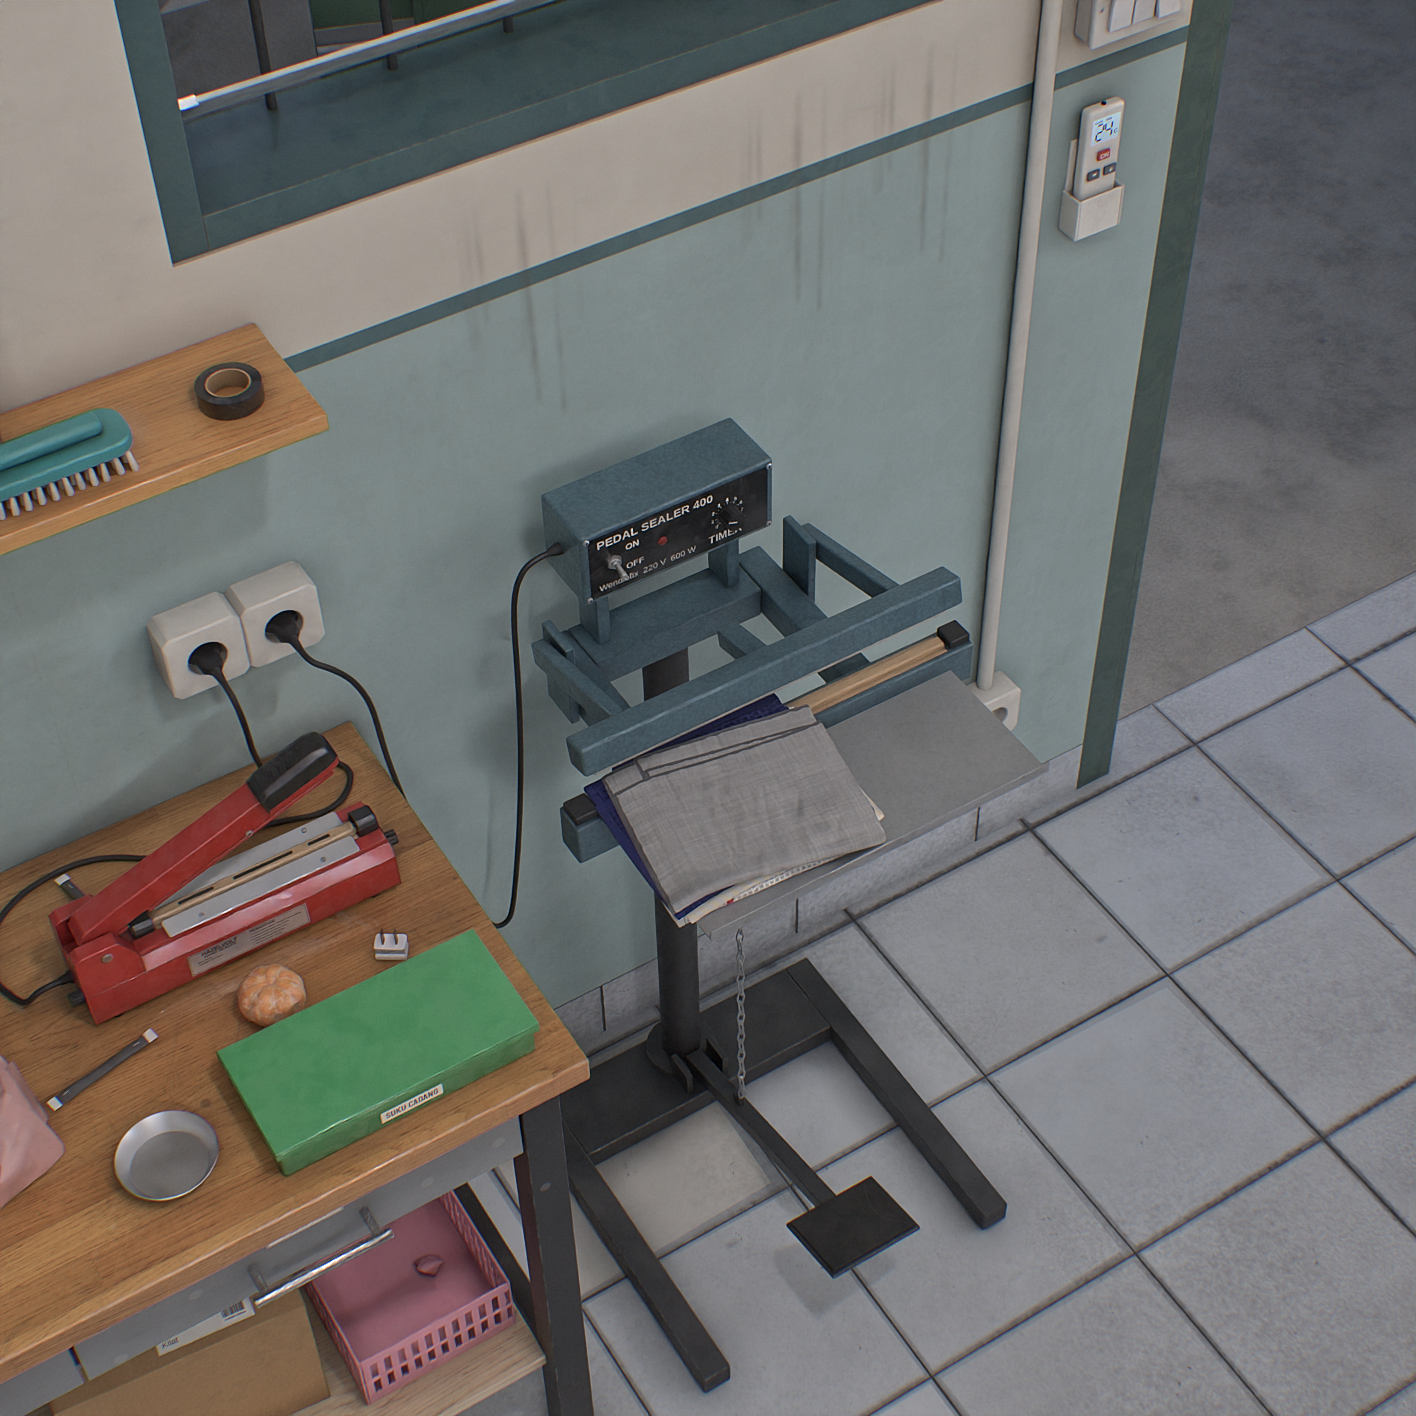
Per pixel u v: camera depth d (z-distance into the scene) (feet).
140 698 7.241
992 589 9.309
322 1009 6.801
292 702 7.619
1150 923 10.243
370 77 6.779
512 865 8.811
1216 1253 9.090
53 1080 6.811
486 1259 8.249
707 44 6.878
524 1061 6.831
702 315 7.540
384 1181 6.640
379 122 6.608
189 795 7.590
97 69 5.835
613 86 6.776
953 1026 9.871
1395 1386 8.686
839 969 10.093
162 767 7.479
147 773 7.459
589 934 9.374
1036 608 9.673
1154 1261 9.070
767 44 6.996
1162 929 10.218
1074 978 10.038
